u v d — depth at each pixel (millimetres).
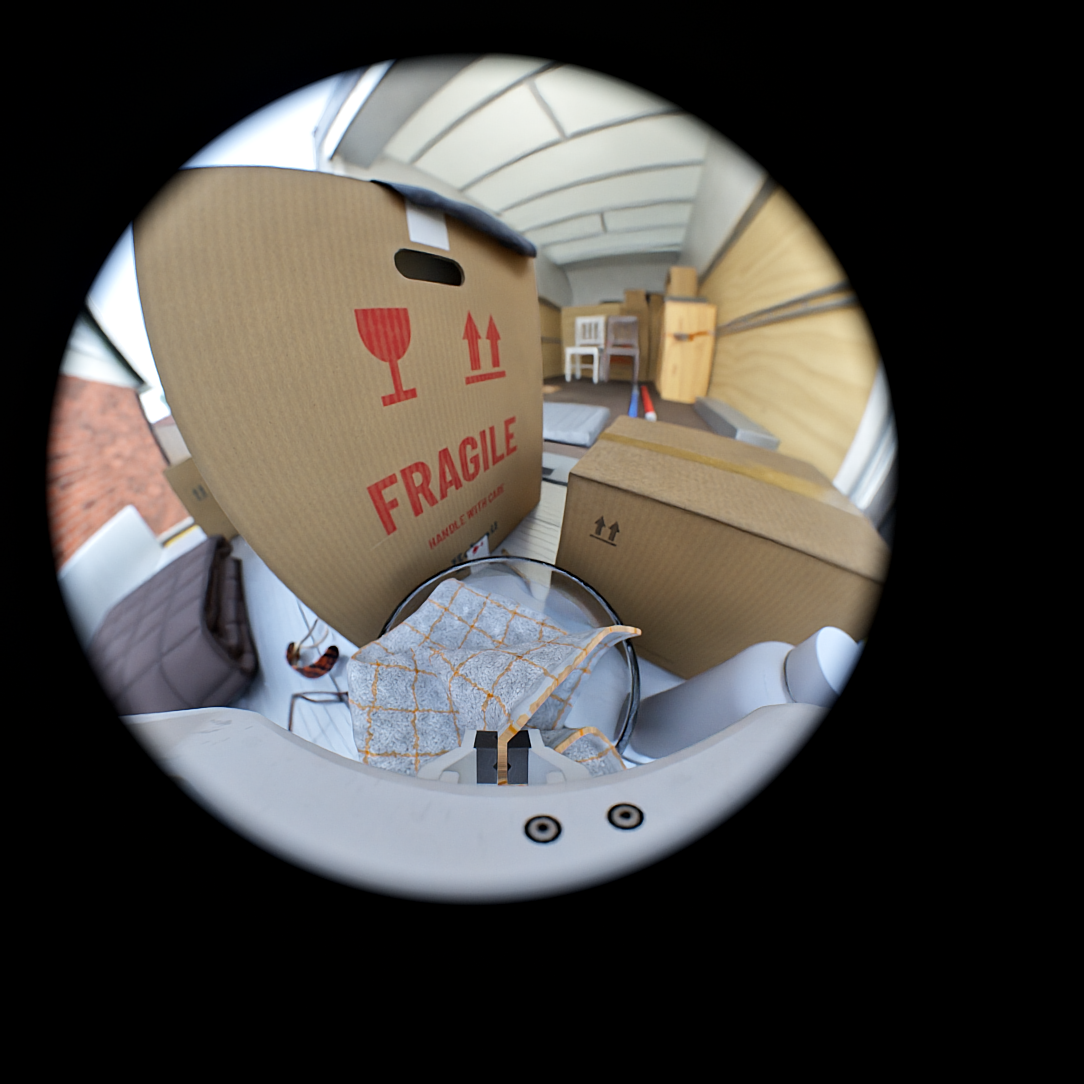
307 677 188
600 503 163
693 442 188
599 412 1024
